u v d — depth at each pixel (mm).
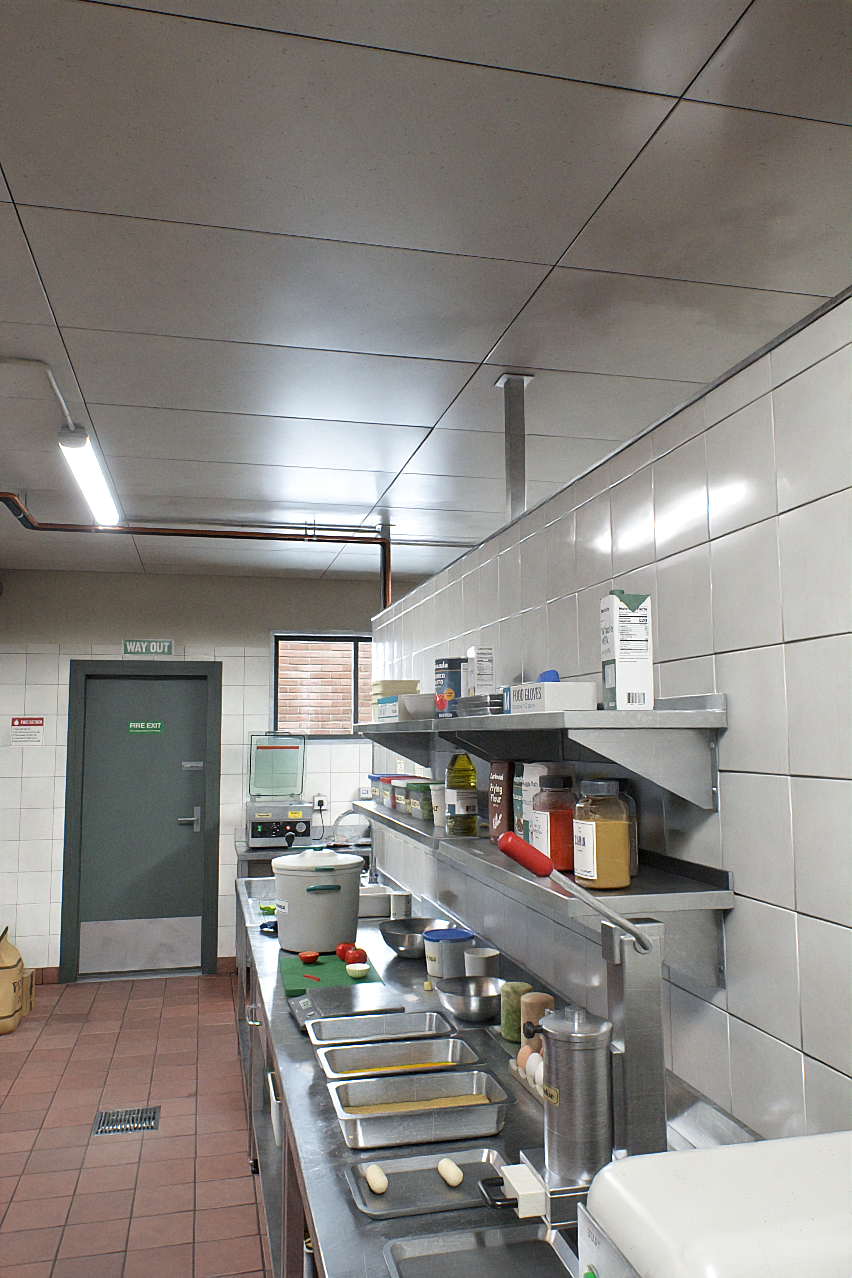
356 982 2659
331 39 1496
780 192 1925
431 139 1747
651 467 1885
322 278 2279
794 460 1425
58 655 6228
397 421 3326
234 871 6340
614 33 1486
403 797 3045
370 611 6742
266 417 3274
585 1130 1239
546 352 2729
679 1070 1729
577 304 2423
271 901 4096
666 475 1823
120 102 1640
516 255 2173
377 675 4820
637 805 1917
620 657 1600
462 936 2818
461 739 2281
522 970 2518
